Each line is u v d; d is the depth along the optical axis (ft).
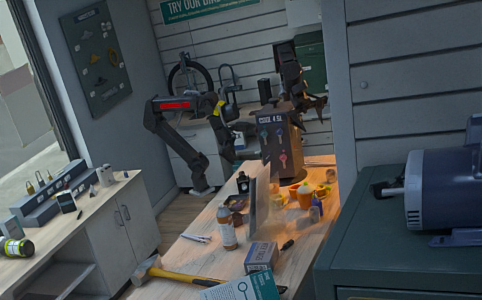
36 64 11.070
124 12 12.888
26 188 10.778
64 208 10.680
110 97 12.552
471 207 3.336
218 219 5.726
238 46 13.197
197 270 5.750
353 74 4.572
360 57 4.468
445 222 3.489
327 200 6.243
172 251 6.261
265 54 13.006
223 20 12.993
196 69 13.451
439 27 4.088
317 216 5.853
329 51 4.553
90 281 11.213
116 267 11.233
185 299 5.351
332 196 6.290
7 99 10.528
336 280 3.764
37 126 11.247
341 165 5.101
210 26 13.261
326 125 13.339
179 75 14.396
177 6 13.288
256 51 13.064
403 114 4.575
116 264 11.225
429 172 3.403
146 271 5.785
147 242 12.153
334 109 4.821
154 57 14.091
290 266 5.319
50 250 9.484
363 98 4.650
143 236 12.000
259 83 13.084
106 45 12.298
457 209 3.379
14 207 10.524
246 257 5.371
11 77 10.574
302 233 5.782
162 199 14.848
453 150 3.420
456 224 3.484
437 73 4.276
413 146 4.692
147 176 14.204
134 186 11.575
